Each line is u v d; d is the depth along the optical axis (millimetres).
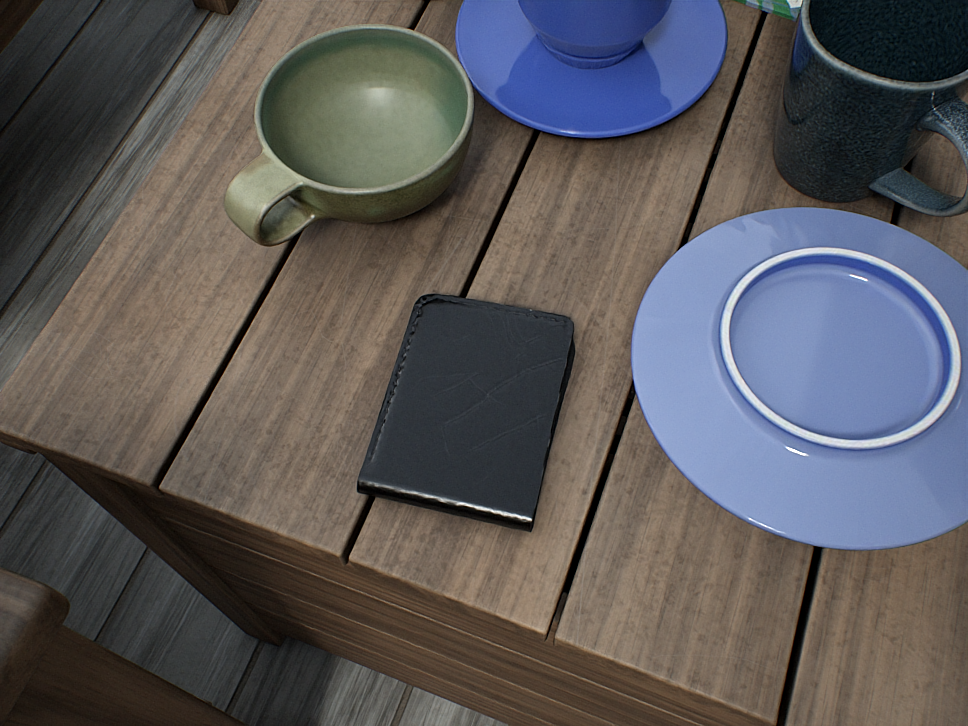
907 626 400
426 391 442
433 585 414
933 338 374
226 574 676
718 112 531
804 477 350
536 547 420
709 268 395
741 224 409
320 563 520
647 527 422
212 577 689
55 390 464
